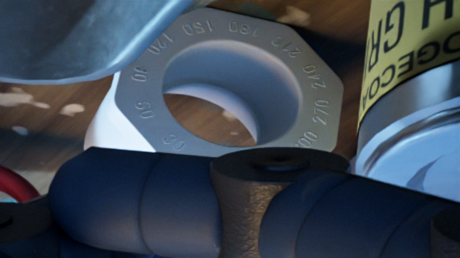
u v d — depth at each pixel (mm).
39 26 193
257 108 254
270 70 242
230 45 238
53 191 147
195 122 294
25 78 190
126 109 223
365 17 238
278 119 246
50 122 304
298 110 235
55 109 296
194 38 235
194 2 239
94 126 250
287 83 240
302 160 139
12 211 152
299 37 242
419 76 179
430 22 182
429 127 173
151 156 145
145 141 222
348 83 265
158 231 140
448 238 111
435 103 173
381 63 192
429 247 116
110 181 143
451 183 196
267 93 248
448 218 117
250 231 135
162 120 224
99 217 143
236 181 134
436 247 114
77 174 145
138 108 224
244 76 249
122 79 226
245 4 238
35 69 190
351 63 256
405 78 181
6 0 194
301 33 246
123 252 158
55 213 147
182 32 235
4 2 194
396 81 184
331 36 246
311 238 126
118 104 223
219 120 291
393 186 128
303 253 127
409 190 127
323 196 129
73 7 192
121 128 226
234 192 135
